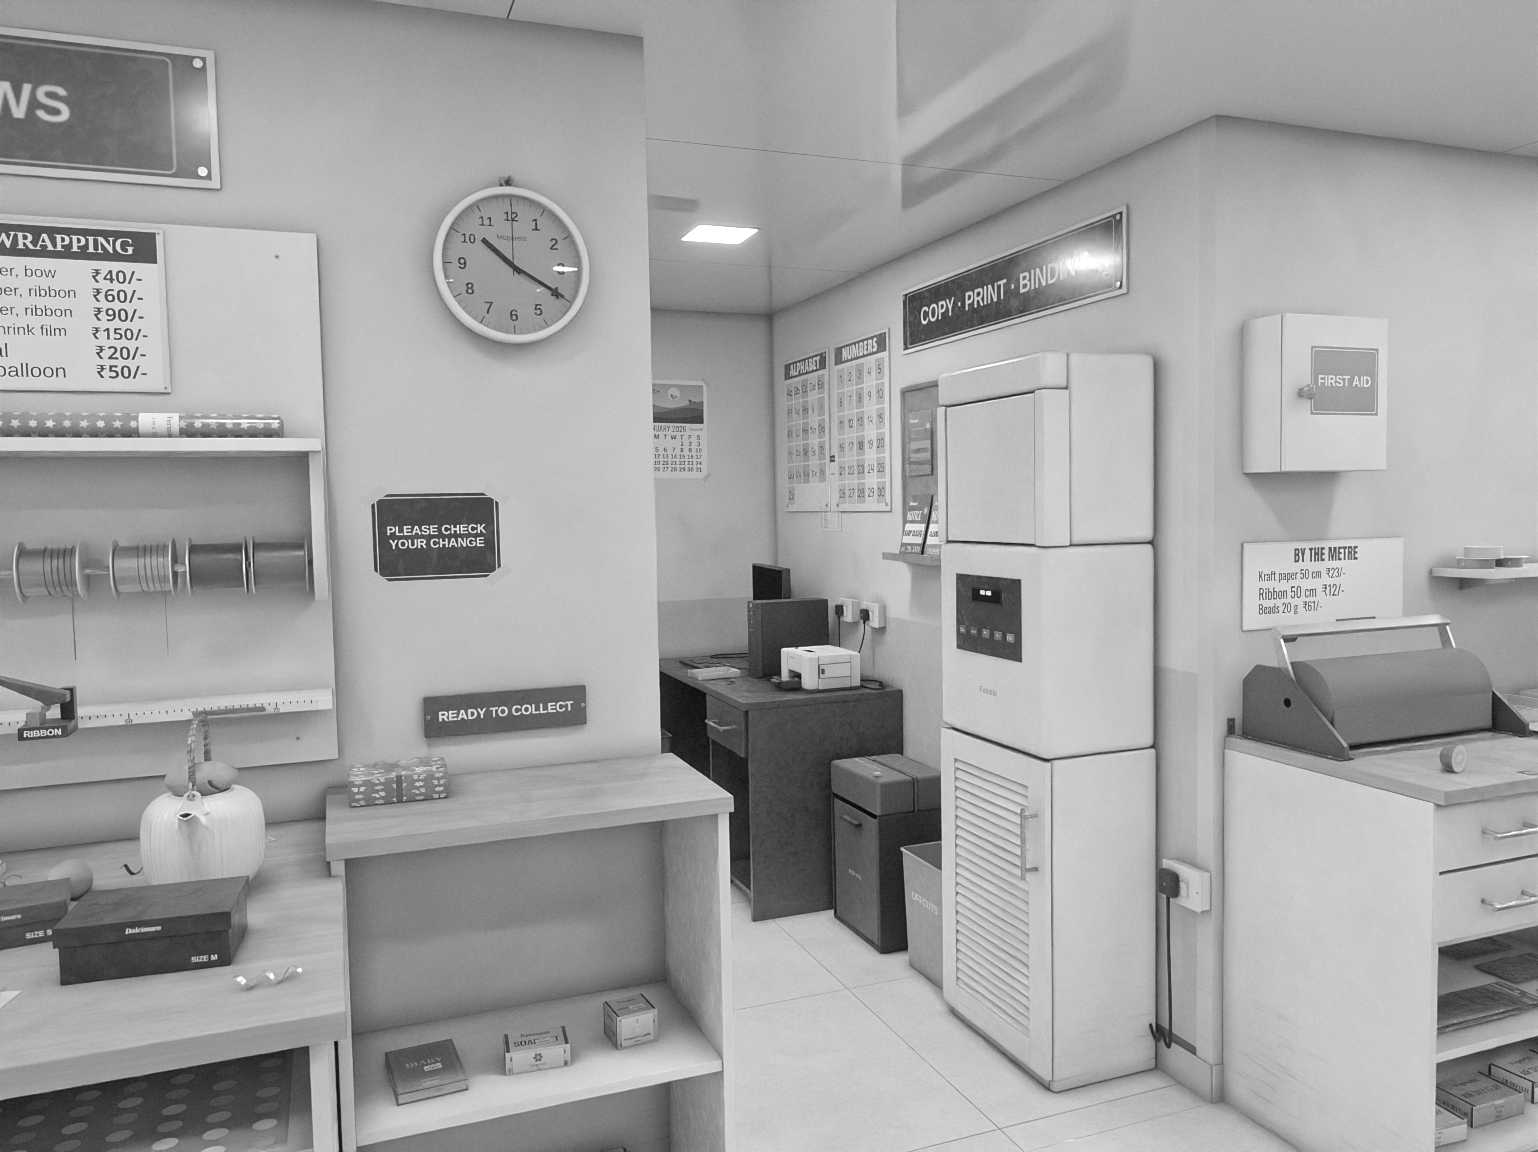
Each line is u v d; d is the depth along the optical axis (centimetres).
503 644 198.5
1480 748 240.8
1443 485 279.7
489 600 197.3
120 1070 108.4
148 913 126.1
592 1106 208.4
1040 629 262.0
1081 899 267.5
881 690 396.0
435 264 186.5
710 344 490.9
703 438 491.6
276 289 180.9
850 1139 250.1
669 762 202.4
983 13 195.3
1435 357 276.6
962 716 296.3
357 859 191.4
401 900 194.4
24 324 168.2
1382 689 243.7
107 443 156.0
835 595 448.3
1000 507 276.3
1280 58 217.9
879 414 404.6
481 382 195.0
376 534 189.9
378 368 188.9
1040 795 264.5
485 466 195.9
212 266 177.4
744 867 415.0
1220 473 254.3
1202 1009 263.8
